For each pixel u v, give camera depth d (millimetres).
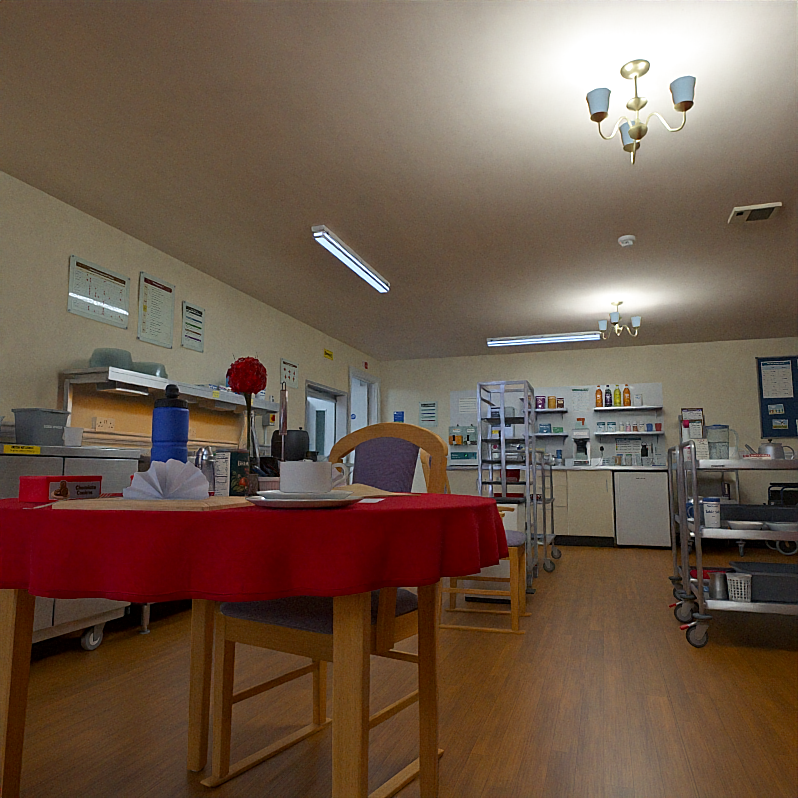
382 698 2213
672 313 5918
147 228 3894
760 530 2845
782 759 1749
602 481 6817
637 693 2271
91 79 2419
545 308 5752
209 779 1599
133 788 1578
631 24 2114
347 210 3619
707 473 7030
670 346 7314
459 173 3168
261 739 1870
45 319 3374
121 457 2884
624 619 3425
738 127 2741
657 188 3328
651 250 4252
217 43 2214
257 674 2473
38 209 3357
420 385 8258
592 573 5003
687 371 7222
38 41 2206
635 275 4788
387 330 6658
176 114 2654
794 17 2080
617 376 7466
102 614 2786
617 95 2511
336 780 925
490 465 4966
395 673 2490
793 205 3534
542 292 5245
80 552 866
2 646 1089
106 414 3766
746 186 3302
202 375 4689
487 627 3238
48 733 1908
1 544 932
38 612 2434
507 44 2215
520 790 1573
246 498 937
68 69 2359
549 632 3140
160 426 1273
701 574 2903
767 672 2516
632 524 6678
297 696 2230
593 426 7484
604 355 7543
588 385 7559
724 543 6785
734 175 3181
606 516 6762
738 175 3181
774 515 3407
